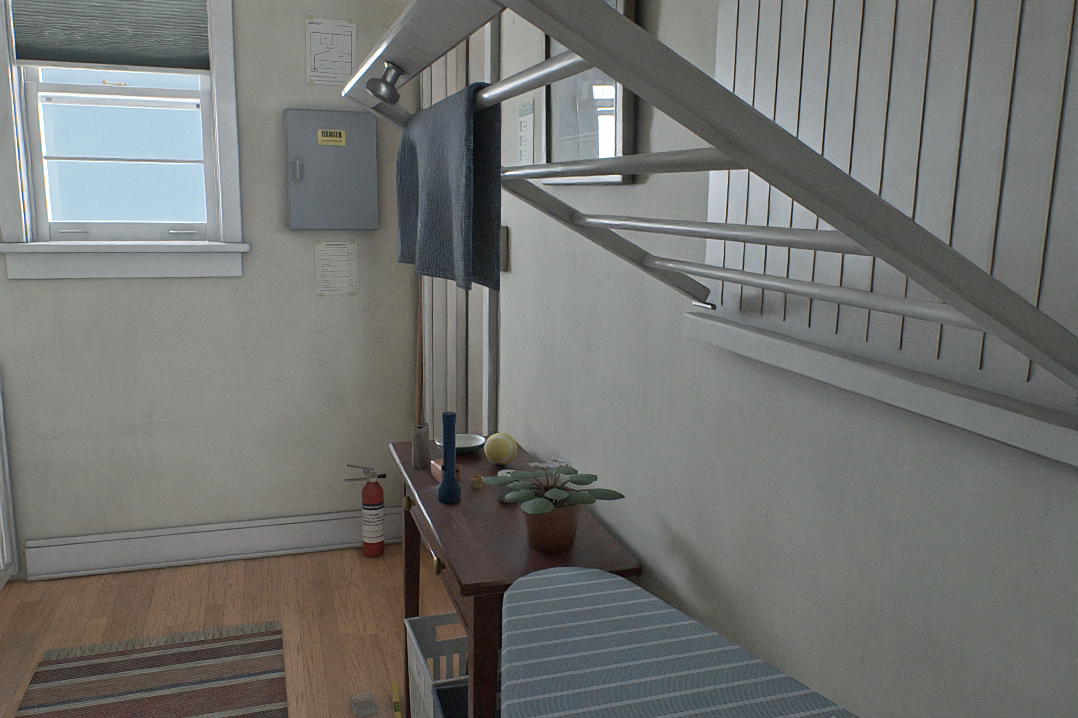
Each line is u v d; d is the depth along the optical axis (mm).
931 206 749
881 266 813
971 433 735
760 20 991
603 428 1546
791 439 989
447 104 730
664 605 965
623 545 1479
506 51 2047
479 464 1782
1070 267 622
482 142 712
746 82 1024
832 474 919
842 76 856
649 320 1343
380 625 2692
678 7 1210
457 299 3096
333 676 2404
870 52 816
